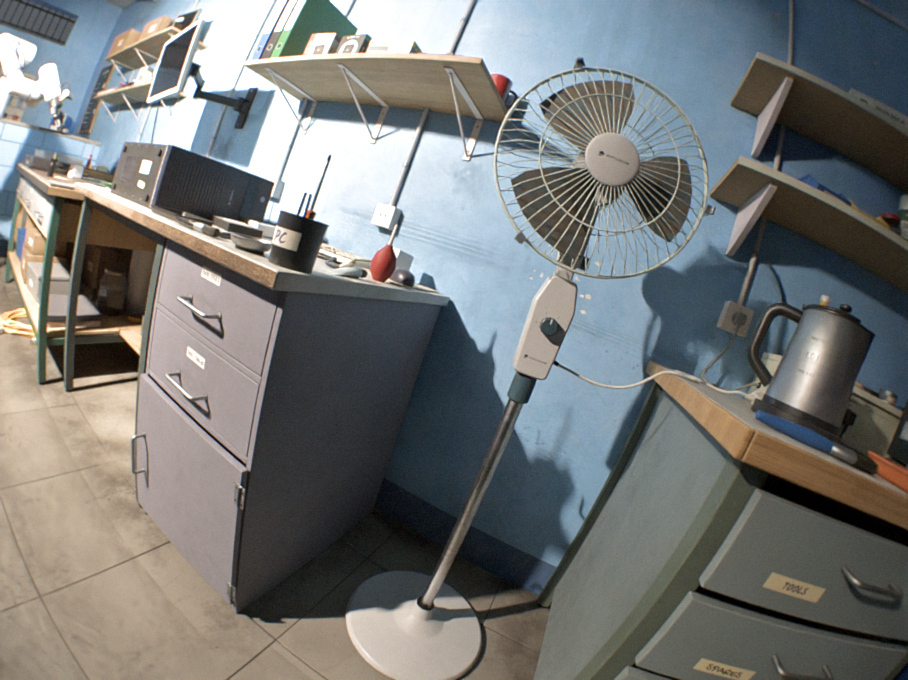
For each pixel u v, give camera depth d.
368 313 0.789
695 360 0.913
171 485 0.698
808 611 0.273
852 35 0.607
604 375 1.006
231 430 0.619
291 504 0.766
